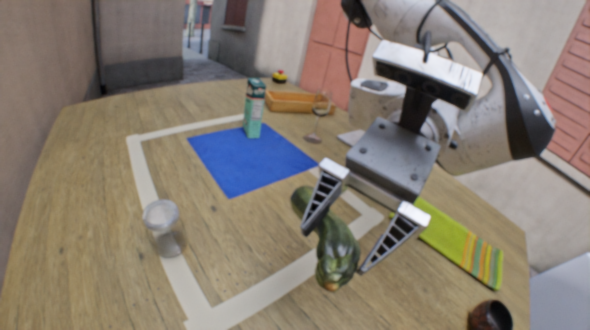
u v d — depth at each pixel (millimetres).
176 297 275
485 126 199
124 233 335
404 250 433
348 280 129
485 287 356
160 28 2665
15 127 376
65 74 904
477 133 210
